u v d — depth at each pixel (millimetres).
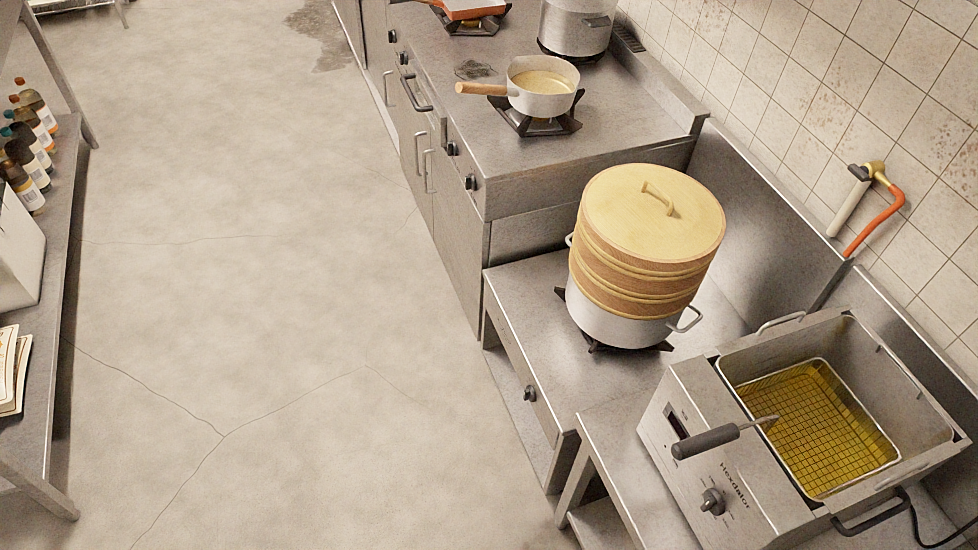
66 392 1871
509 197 1472
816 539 1070
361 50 2804
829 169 1208
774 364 1144
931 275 1050
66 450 1749
